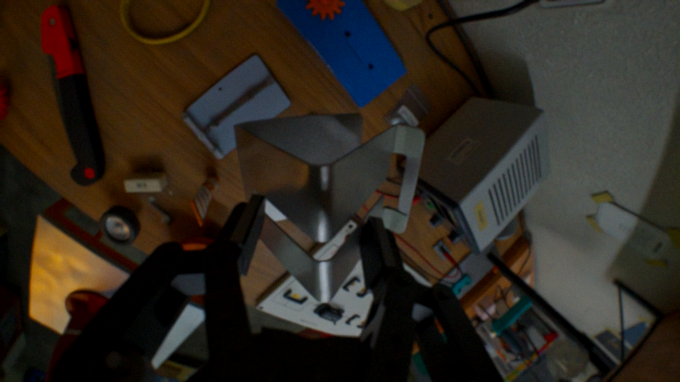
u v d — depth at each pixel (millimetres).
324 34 237
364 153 96
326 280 104
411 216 436
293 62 259
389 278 85
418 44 290
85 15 141
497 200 266
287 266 129
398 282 84
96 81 183
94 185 233
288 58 255
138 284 52
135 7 164
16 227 741
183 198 291
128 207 266
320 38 238
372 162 109
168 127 244
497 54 285
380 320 64
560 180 358
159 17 182
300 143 150
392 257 97
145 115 227
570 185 337
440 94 337
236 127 117
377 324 65
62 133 187
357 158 91
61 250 261
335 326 511
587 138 237
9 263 773
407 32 278
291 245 111
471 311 685
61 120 180
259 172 110
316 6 211
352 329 540
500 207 276
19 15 92
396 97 320
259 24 225
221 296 56
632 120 152
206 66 229
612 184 235
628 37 103
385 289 82
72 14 132
